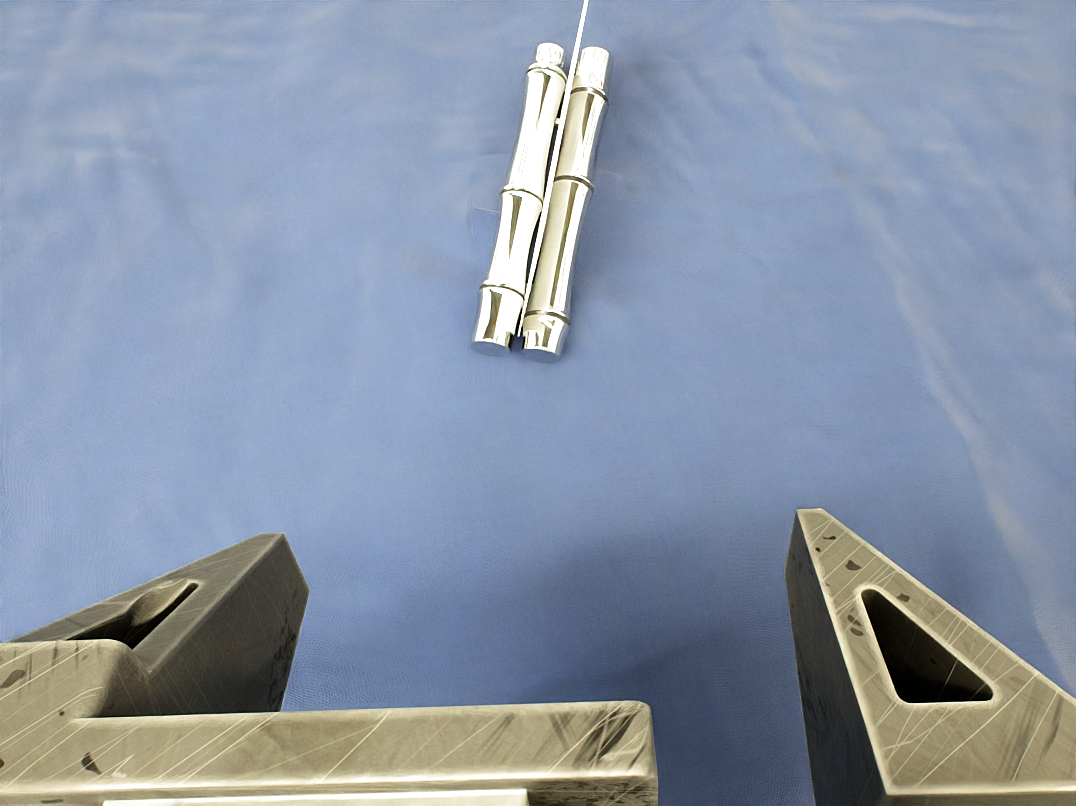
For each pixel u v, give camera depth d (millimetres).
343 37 261
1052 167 235
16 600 211
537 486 213
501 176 236
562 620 203
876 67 248
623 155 243
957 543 200
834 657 110
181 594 114
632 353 224
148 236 243
